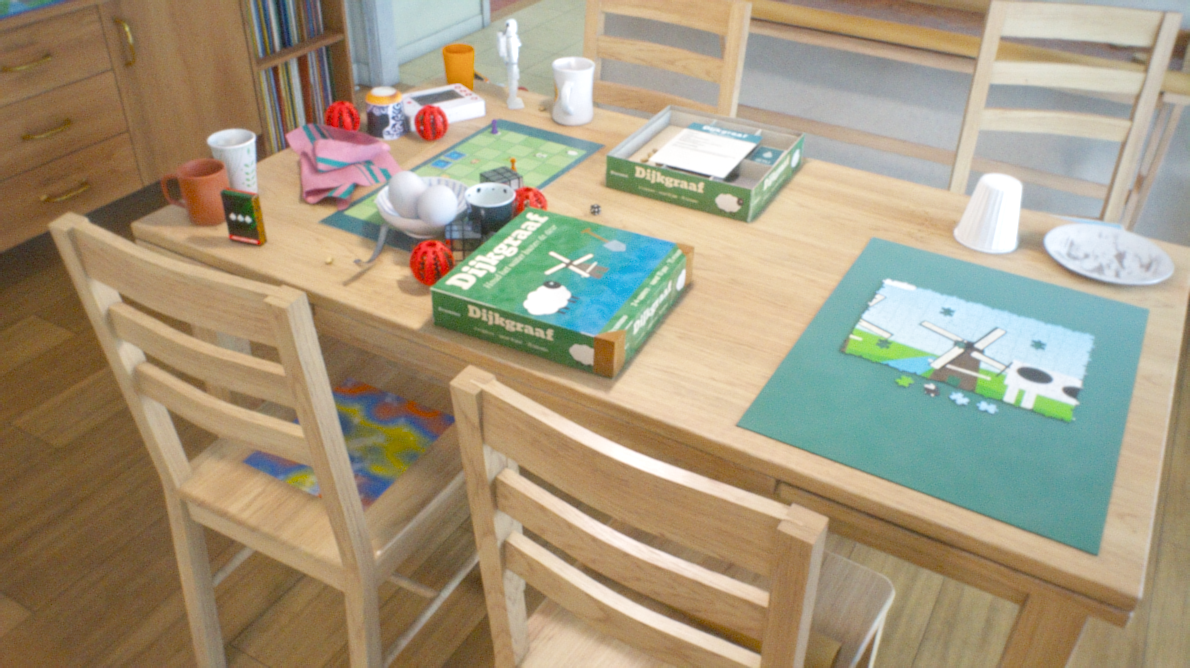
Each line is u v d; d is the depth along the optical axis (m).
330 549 1.500
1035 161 3.098
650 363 1.408
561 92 2.039
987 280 1.612
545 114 2.160
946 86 3.124
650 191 1.826
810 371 1.396
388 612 1.975
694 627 1.393
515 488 1.098
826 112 3.364
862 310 1.530
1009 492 1.200
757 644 1.332
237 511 1.562
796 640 0.949
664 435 1.314
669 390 1.357
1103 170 3.010
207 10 3.059
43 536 2.124
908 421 1.308
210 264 1.655
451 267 1.552
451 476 1.638
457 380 1.039
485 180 1.763
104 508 2.196
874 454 1.252
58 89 2.714
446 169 1.915
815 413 1.318
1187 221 2.961
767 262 1.650
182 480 1.607
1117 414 1.330
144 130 2.991
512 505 1.117
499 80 4.442
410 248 1.660
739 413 1.319
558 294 1.434
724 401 1.339
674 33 3.507
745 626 0.995
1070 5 2.239
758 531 0.901
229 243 1.666
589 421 1.374
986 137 3.138
